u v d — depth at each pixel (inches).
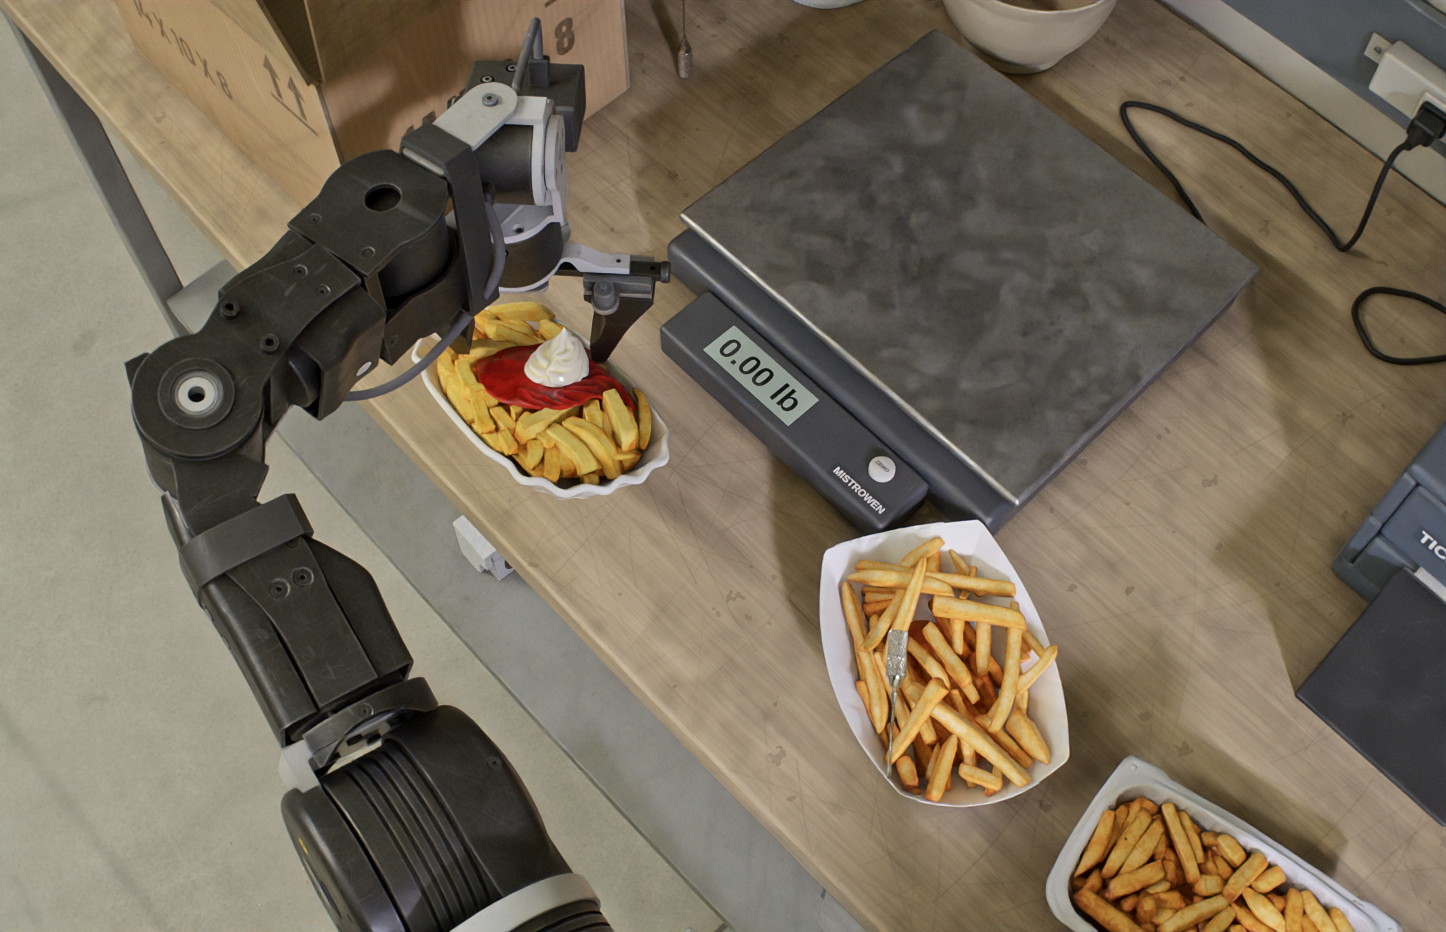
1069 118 47.63
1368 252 45.09
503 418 35.78
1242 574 39.53
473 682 75.14
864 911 35.08
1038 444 38.89
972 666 37.55
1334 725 34.62
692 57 47.75
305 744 24.26
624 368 42.67
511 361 37.16
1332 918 33.32
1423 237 45.44
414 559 68.17
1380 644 35.66
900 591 37.60
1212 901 33.45
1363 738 34.44
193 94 46.95
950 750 35.67
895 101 44.85
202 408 25.09
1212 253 42.11
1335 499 40.69
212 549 24.51
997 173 43.47
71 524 79.34
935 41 46.16
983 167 43.58
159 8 43.45
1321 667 35.37
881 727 36.16
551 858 24.15
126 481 80.72
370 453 70.94
